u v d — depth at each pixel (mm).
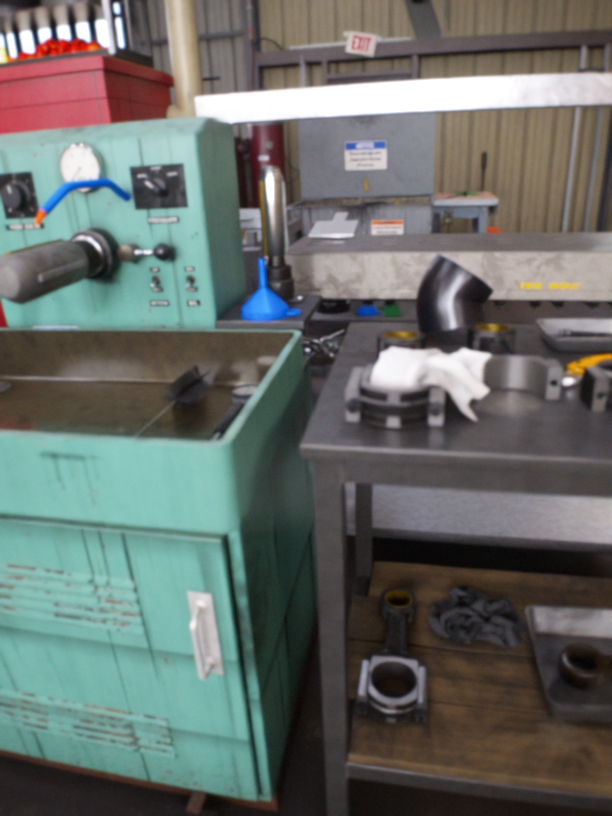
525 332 1045
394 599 1239
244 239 2130
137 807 1137
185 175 965
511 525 1715
